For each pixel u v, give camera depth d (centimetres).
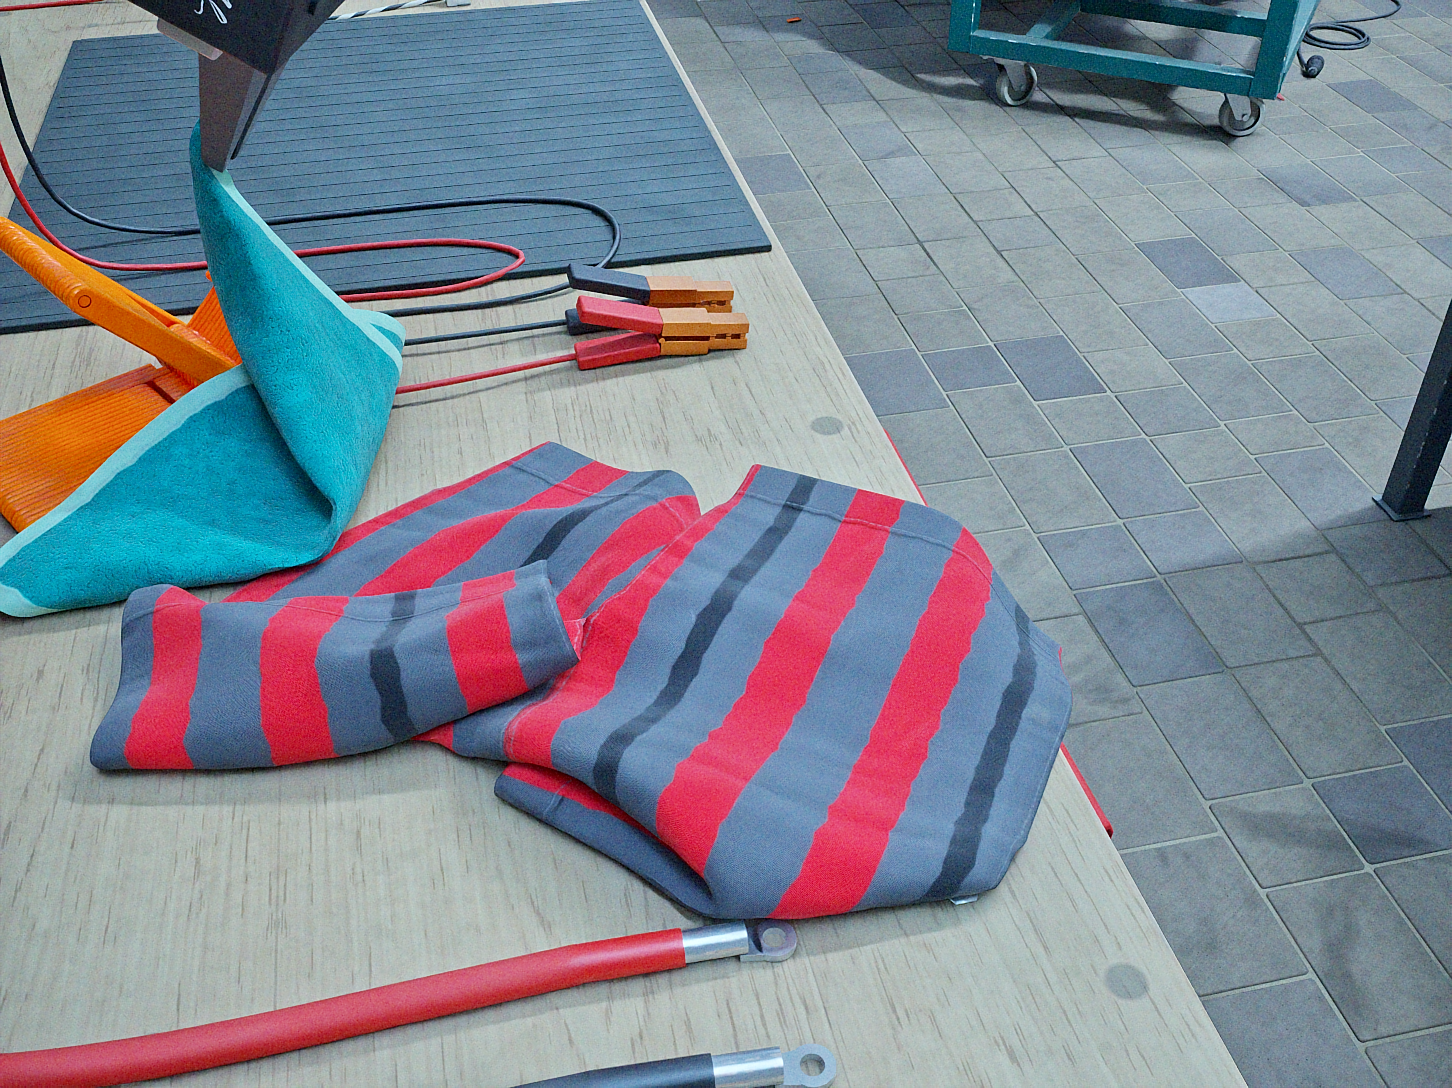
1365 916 143.4
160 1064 35.2
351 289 66.7
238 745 42.7
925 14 353.7
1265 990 136.7
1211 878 147.1
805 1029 36.8
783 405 59.6
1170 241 258.2
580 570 49.5
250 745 42.7
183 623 45.7
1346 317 236.6
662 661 45.7
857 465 56.2
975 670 46.5
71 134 80.8
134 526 49.9
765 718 44.4
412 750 44.4
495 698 43.4
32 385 61.0
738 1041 36.5
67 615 49.4
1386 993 136.5
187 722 43.0
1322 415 214.0
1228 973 138.2
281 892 40.2
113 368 62.0
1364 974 138.1
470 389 60.6
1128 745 161.8
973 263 251.9
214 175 50.3
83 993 37.7
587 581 48.9
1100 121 301.0
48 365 62.2
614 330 64.4
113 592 49.1
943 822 40.8
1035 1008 37.2
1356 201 271.1
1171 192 274.1
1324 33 342.1
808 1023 36.9
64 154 78.7
